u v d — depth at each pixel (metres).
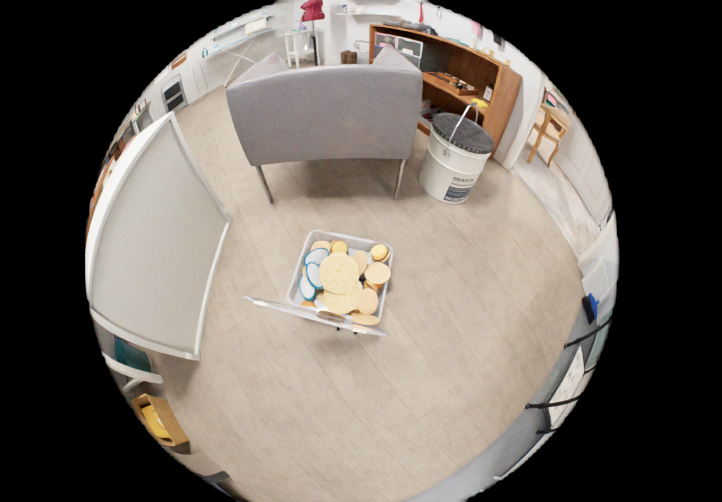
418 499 0.491
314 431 0.726
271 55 0.767
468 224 1.132
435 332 0.903
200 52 1.410
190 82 1.919
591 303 0.777
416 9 0.705
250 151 0.833
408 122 0.737
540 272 1.003
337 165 1.310
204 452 0.580
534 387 0.724
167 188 0.616
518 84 0.717
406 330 0.911
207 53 1.441
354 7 1.068
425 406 0.766
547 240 1.097
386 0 0.726
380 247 0.967
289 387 0.810
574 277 0.975
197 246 0.879
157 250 0.608
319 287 0.921
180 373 0.786
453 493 0.464
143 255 0.528
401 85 0.593
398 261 1.043
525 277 0.995
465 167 0.935
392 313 0.944
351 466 0.644
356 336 0.905
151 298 0.571
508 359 0.820
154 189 0.541
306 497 0.524
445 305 0.952
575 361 0.588
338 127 0.763
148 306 0.549
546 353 0.797
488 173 1.320
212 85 2.325
